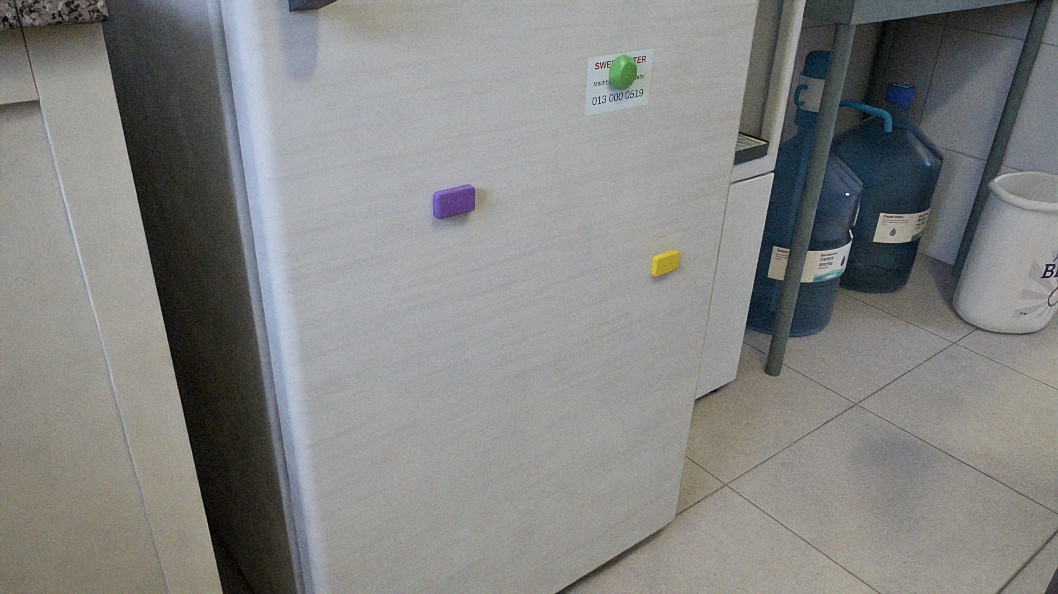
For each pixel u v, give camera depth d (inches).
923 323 74.36
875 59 84.91
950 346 70.88
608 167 32.08
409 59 24.63
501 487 36.12
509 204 29.59
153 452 25.70
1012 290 70.44
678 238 36.89
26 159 20.43
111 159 21.41
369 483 30.86
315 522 30.03
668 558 48.02
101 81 20.51
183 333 38.39
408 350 29.38
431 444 32.14
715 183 36.96
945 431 59.95
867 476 55.17
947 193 83.95
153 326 24.02
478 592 38.30
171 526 27.25
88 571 26.30
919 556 48.80
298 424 27.79
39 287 21.86
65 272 22.13
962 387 65.22
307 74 22.80
